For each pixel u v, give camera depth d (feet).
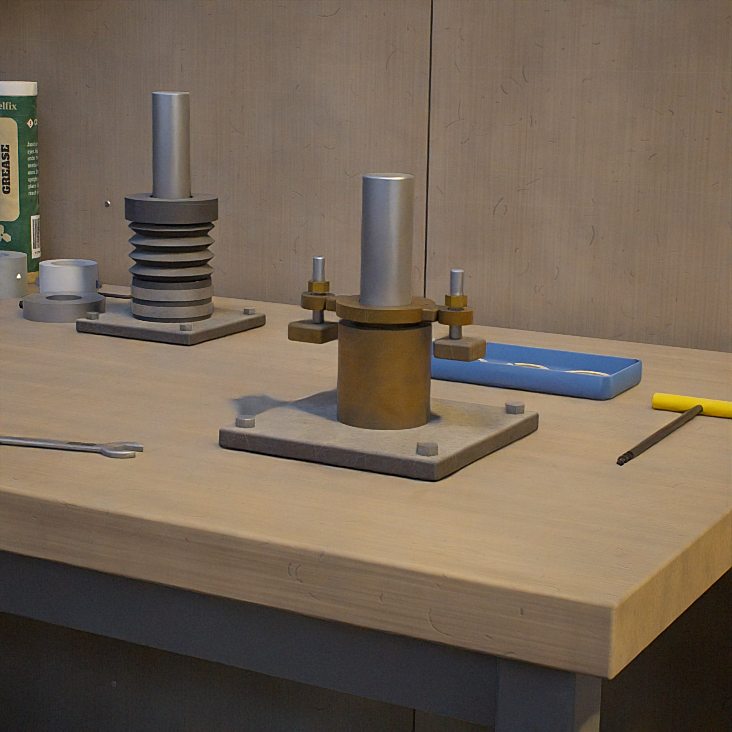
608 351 5.262
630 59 5.316
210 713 6.608
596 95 5.391
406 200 3.912
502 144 5.582
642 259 5.409
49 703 7.025
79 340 5.288
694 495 3.627
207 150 6.166
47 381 4.671
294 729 6.418
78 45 6.374
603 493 3.630
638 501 3.573
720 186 5.242
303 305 4.079
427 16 5.638
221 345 5.247
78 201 6.501
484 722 3.308
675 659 5.588
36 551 3.570
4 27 6.536
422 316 3.922
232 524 3.355
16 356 5.015
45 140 6.530
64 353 5.074
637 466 3.863
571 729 3.143
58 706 7.003
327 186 5.940
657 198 5.349
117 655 6.795
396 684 3.395
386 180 3.885
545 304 5.603
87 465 3.786
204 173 6.189
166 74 6.198
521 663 3.165
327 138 5.907
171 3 6.134
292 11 5.890
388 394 3.934
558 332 5.597
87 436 4.053
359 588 3.180
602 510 3.500
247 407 4.394
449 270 5.758
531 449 4.003
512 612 3.026
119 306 5.944
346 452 3.782
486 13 5.531
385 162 5.810
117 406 4.379
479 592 3.052
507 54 5.519
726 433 4.200
